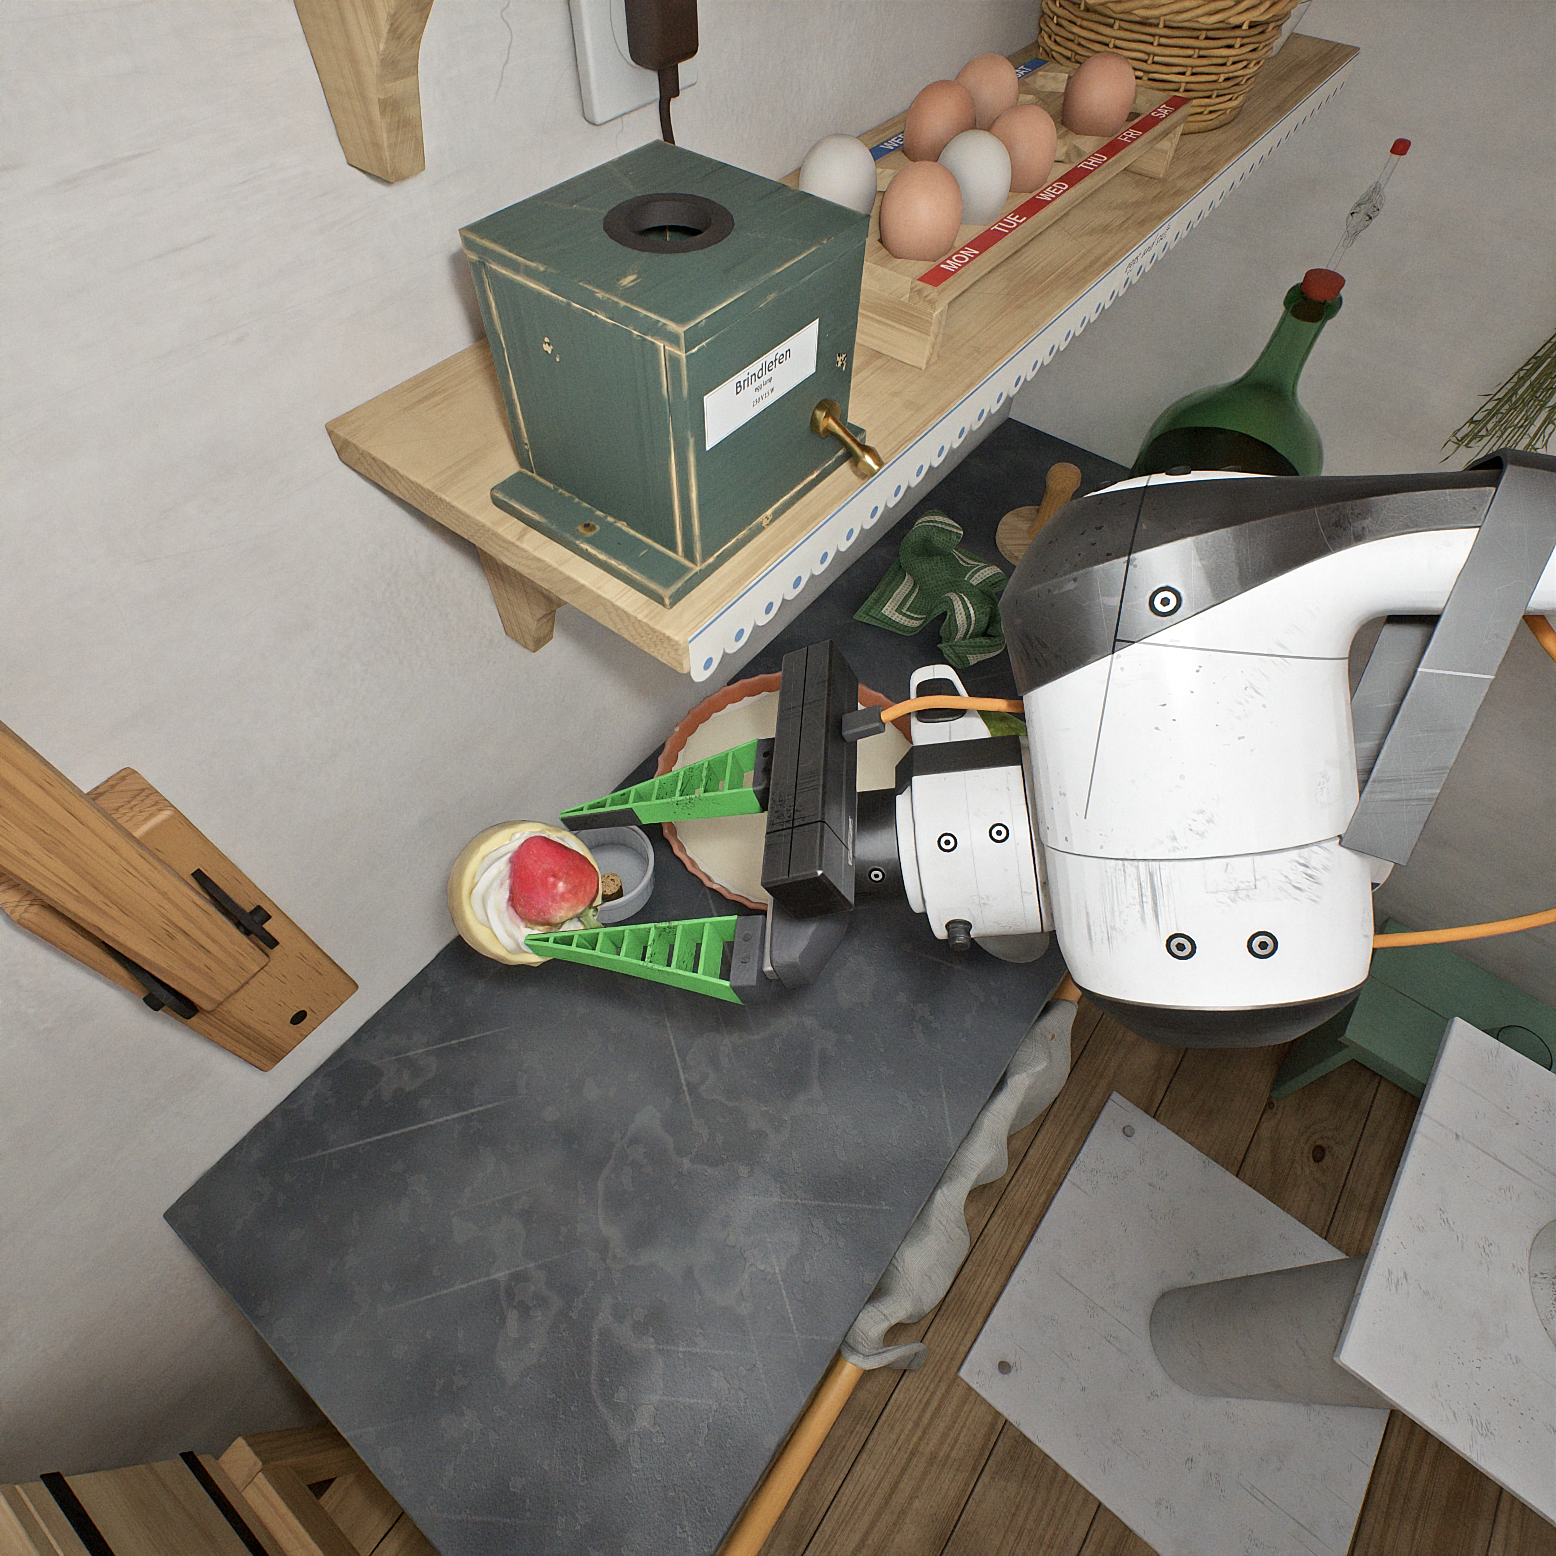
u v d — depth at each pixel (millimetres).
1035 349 515
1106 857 264
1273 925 242
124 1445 792
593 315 304
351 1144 687
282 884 585
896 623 1025
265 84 348
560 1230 656
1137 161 624
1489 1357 653
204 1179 671
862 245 340
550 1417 592
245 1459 715
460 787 686
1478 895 1324
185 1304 752
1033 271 543
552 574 387
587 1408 595
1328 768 243
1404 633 285
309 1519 709
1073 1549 1191
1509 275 848
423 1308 626
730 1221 663
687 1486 573
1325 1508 1213
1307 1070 1447
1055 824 279
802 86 591
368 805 612
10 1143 515
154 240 345
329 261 402
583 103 458
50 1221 574
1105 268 548
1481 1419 631
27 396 338
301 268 394
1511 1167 731
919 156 520
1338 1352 657
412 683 586
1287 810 240
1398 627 285
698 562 364
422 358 466
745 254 313
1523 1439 625
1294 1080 1481
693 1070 727
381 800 621
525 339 337
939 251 452
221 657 462
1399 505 227
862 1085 723
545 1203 667
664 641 364
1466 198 831
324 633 507
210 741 483
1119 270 566
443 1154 685
